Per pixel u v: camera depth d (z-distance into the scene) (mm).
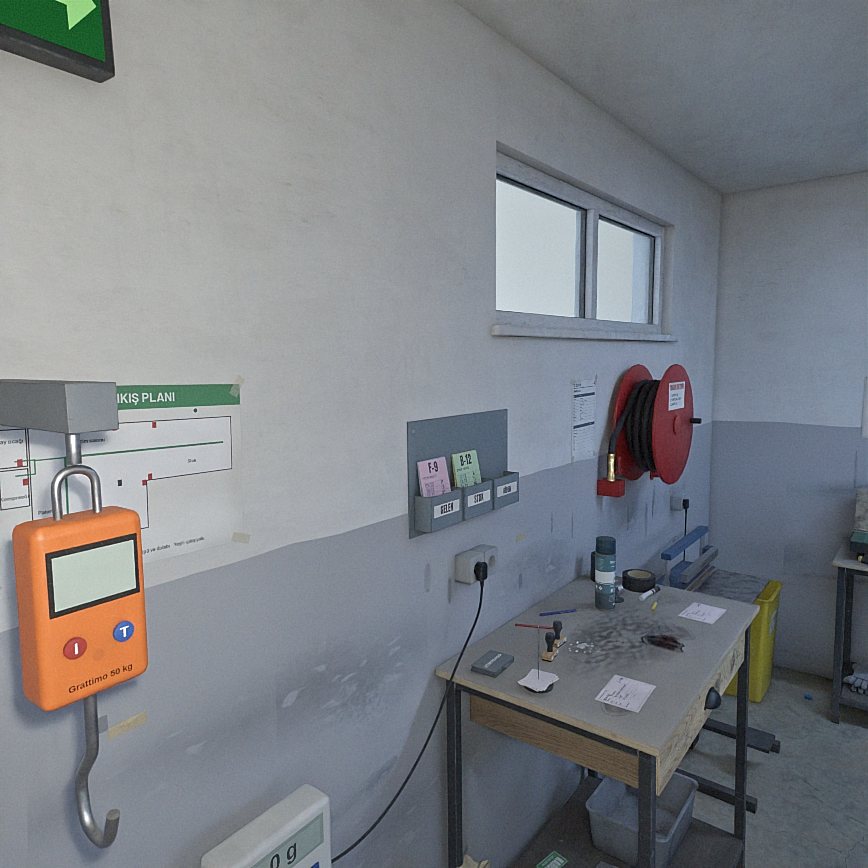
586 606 2189
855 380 3425
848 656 3525
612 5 1703
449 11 1656
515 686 1666
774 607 3421
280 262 1279
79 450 560
